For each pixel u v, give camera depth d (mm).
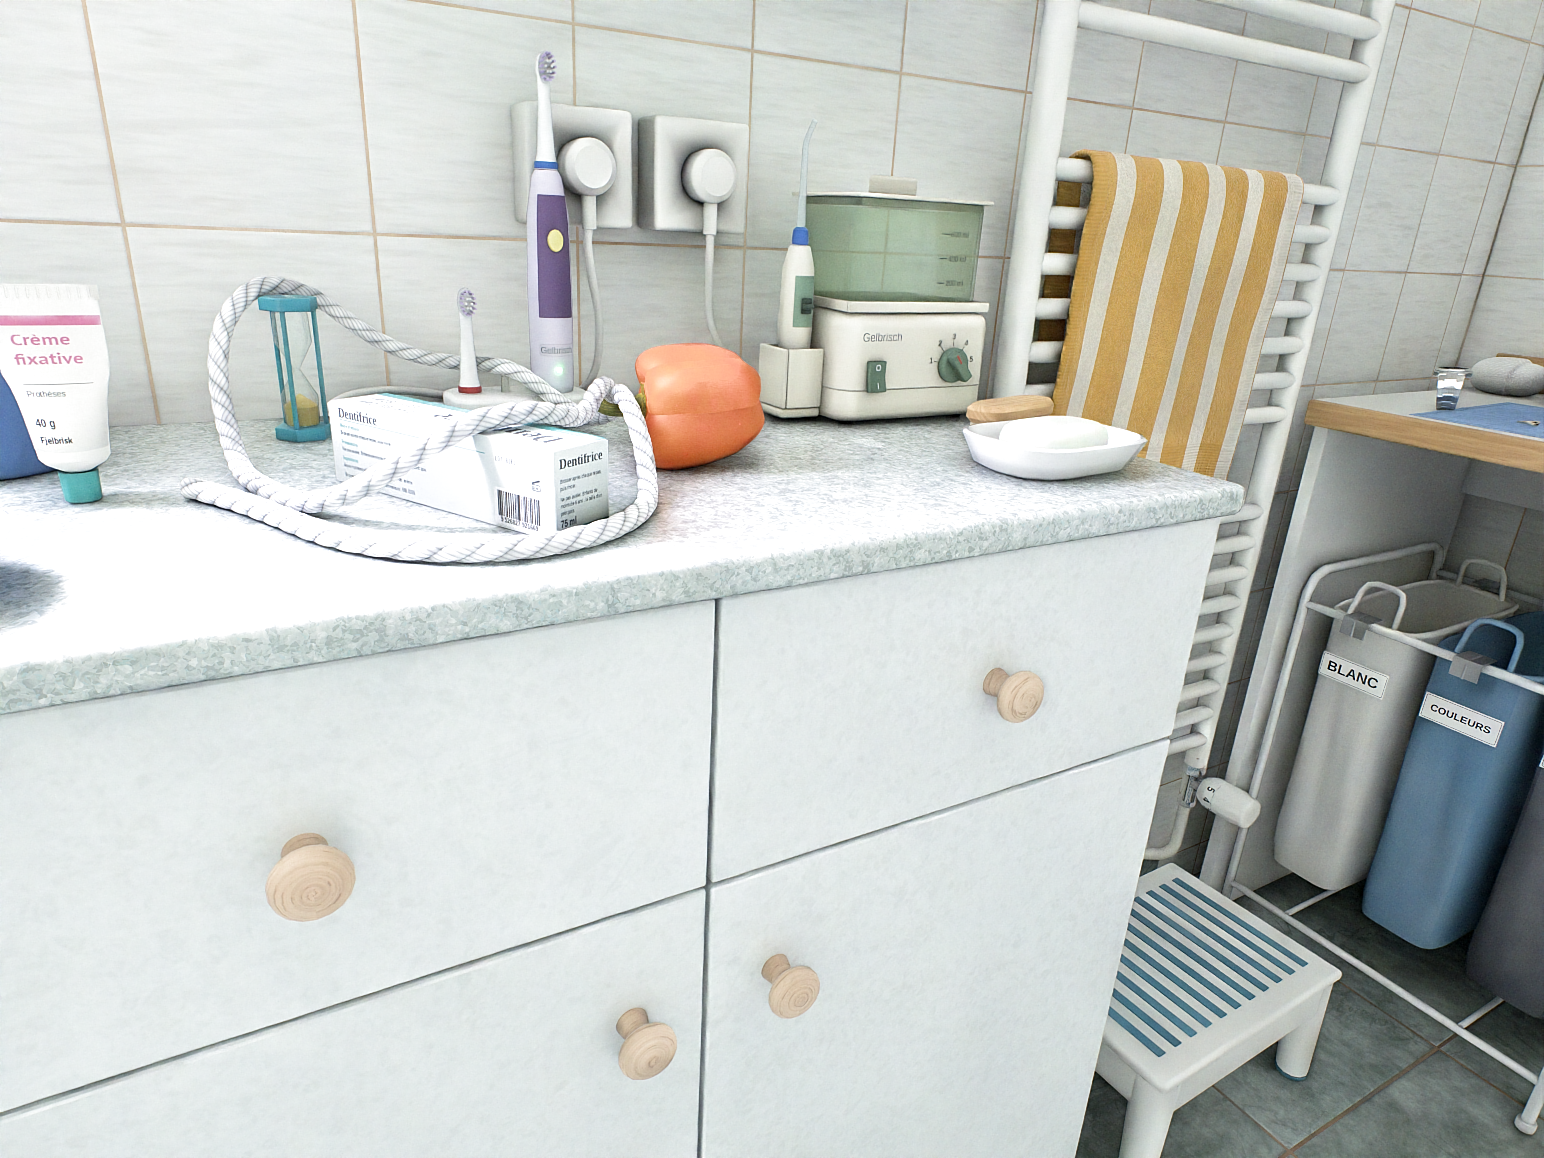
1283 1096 1214
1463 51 1249
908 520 530
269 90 631
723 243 825
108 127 597
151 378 652
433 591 398
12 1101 381
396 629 386
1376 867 1327
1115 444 634
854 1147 691
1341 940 1494
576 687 447
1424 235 1343
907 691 560
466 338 682
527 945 486
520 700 435
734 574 460
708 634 475
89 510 474
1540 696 1160
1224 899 1306
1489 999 1391
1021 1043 760
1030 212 891
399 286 709
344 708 395
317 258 677
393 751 412
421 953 453
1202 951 1208
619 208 731
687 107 771
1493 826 1229
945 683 574
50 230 599
